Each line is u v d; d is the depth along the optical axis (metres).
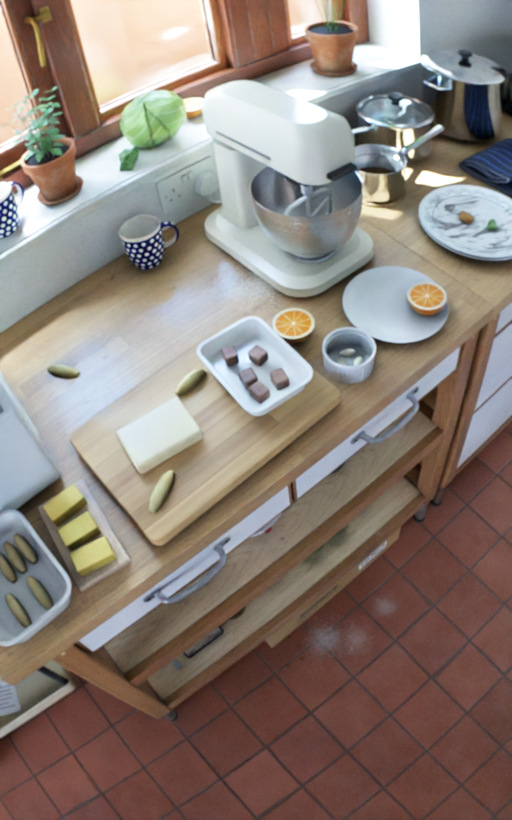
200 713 1.595
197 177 1.294
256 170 1.158
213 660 1.499
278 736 1.535
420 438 1.410
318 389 1.011
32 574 0.912
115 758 1.533
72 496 0.948
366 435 1.094
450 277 1.166
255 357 1.032
